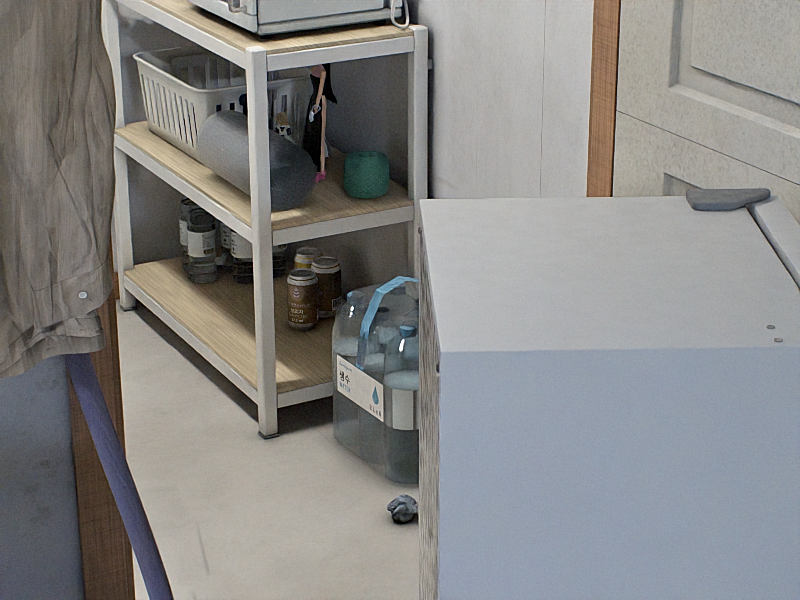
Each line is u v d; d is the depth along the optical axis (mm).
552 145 3142
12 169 1769
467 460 1845
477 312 1895
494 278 1988
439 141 3496
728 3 2344
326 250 4049
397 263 3750
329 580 3051
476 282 1976
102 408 1936
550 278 1987
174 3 3646
